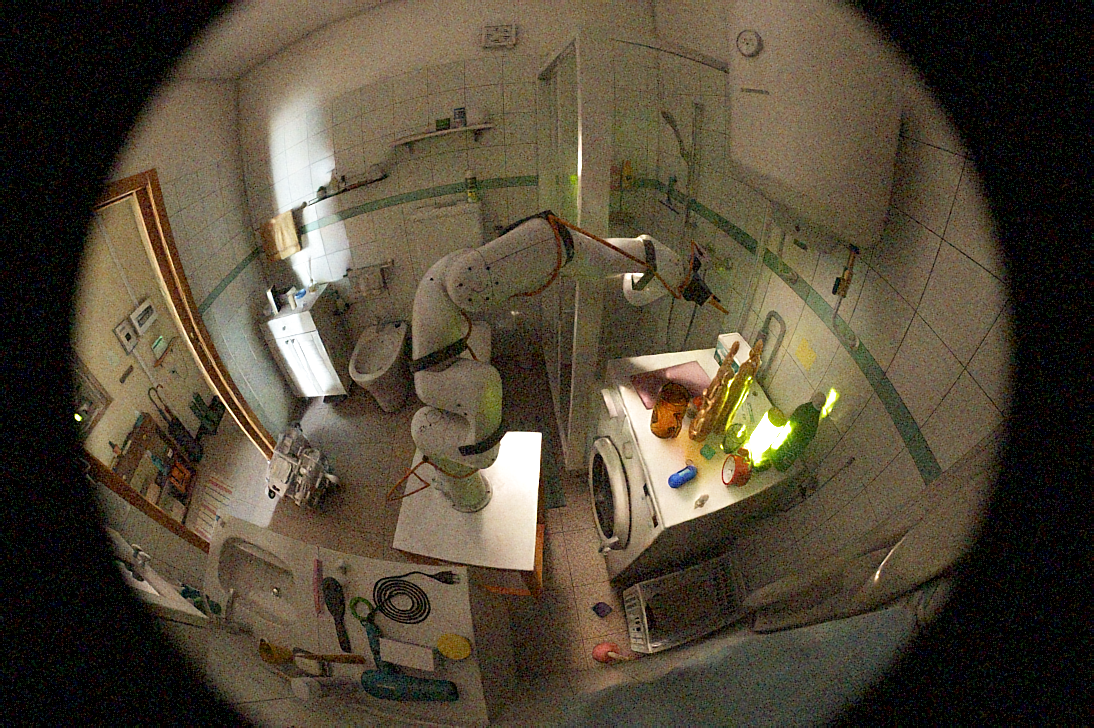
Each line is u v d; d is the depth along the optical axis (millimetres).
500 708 362
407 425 1930
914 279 266
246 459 1521
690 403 934
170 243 520
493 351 2359
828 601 266
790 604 424
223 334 1126
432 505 748
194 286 797
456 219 1584
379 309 1997
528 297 2110
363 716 168
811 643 137
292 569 476
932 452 202
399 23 733
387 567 566
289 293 1619
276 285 1672
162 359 984
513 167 1547
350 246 1665
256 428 1417
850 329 550
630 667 709
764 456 756
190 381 1480
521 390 2156
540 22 901
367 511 1449
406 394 2100
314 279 1739
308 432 1820
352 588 495
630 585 1181
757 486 687
